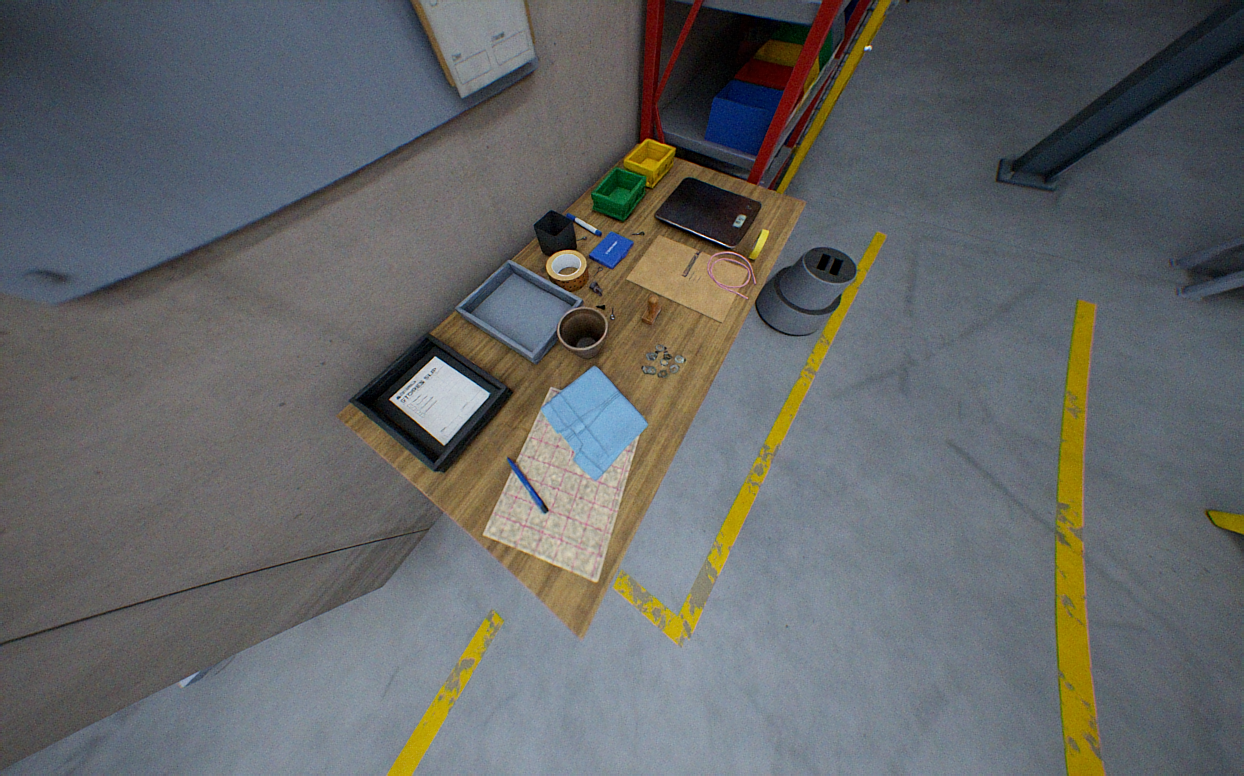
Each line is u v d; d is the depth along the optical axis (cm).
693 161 155.7
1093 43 326.8
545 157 80.9
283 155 41.1
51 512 43.8
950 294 185.7
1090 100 280.7
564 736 100.9
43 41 29.5
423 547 124.7
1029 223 213.3
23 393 37.6
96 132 32.3
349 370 63.8
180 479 51.3
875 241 208.2
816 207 226.2
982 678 108.5
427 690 106.1
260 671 110.2
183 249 38.7
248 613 75.2
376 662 109.6
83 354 38.7
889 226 215.2
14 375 36.7
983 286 188.3
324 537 81.6
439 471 57.7
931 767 99.8
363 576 105.1
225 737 104.4
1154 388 157.3
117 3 30.8
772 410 151.2
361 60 43.0
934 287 188.4
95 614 53.3
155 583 56.9
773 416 149.7
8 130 30.0
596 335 69.4
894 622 113.8
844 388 156.8
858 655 109.6
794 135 161.6
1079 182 231.4
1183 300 181.2
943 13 385.3
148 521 51.3
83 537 47.2
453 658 109.4
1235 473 140.4
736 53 139.3
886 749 100.7
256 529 65.5
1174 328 172.9
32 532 43.7
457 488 56.2
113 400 42.0
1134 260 195.6
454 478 57.1
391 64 45.6
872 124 279.0
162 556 55.4
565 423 61.0
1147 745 104.9
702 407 152.1
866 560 122.1
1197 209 214.0
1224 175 227.9
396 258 60.5
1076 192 226.5
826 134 273.3
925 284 189.6
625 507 54.5
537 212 88.4
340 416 63.1
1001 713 105.3
